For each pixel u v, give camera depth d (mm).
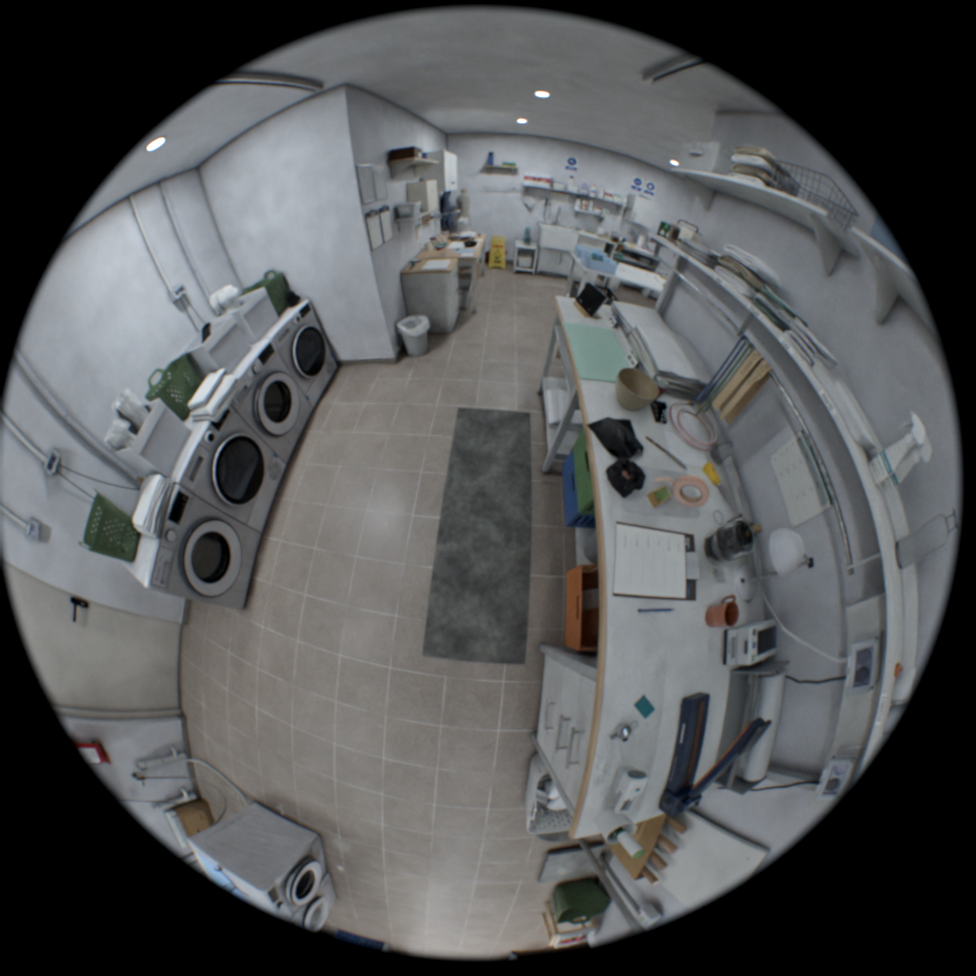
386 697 1179
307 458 1916
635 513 769
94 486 478
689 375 933
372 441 1985
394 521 1692
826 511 382
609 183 2175
